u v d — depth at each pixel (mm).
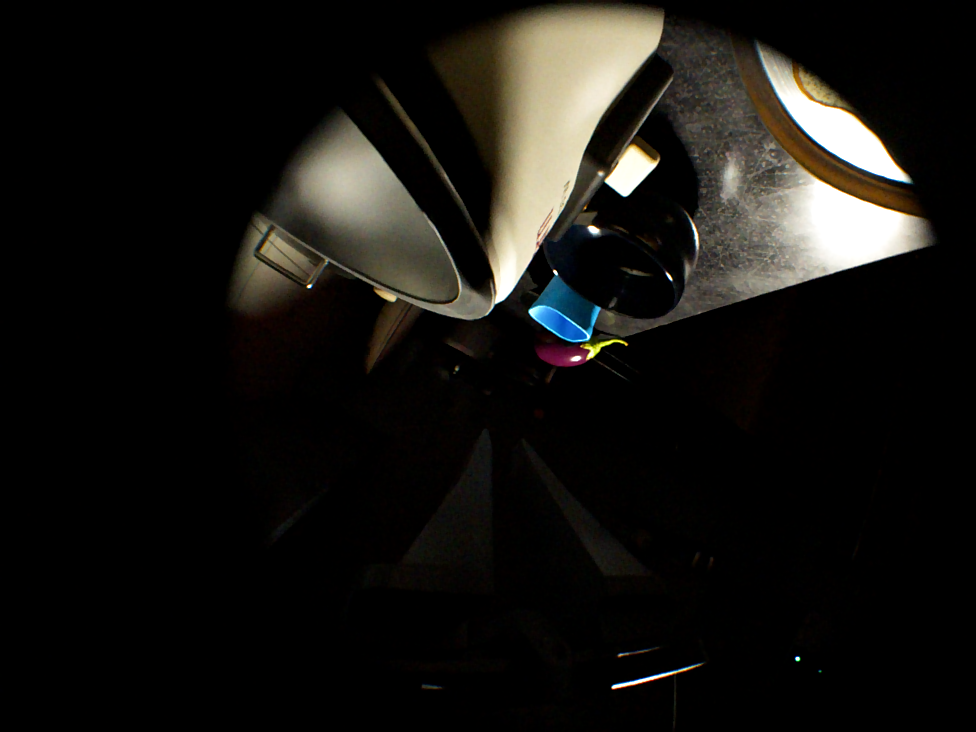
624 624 88
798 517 1836
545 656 67
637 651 84
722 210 240
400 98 54
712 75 155
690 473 1632
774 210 217
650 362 1567
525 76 68
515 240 100
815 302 1165
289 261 432
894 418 691
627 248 305
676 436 1017
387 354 675
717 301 350
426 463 1173
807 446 1111
